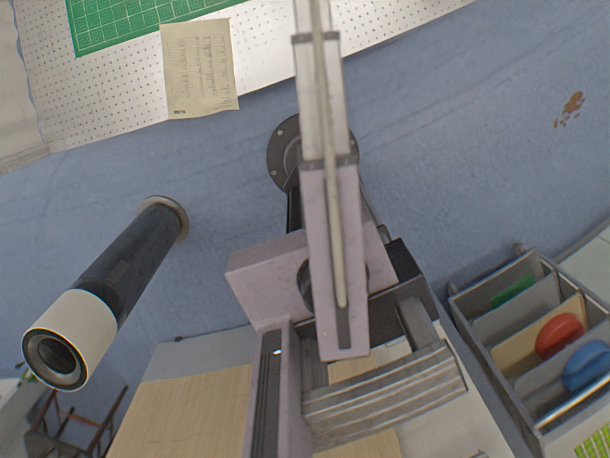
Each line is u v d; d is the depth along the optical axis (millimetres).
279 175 1539
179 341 1383
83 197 1545
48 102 894
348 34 930
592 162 1566
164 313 1439
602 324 802
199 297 1463
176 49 922
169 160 1590
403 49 1683
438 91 1649
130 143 1601
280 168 1545
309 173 470
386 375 395
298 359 480
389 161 1594
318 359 494
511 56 1675
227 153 1600
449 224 1532
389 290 563
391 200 1560
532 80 1653
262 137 1614
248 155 1599
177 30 929
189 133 1614
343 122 489
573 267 1292
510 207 1539
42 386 1264
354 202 462
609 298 1011
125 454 742
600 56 1670
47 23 931
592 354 751
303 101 494
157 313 1438
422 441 644
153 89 904
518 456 500
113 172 1573
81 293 774
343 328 422
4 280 1430
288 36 929
